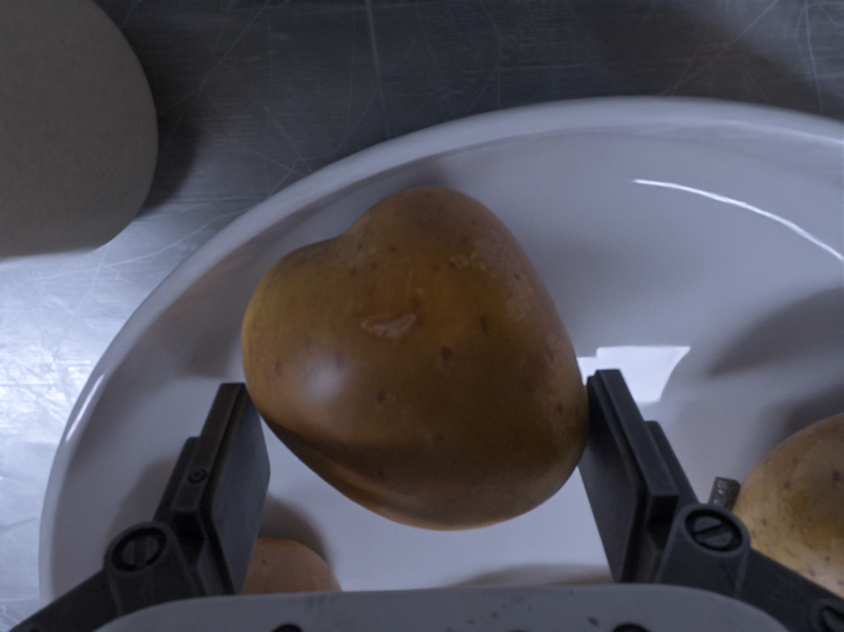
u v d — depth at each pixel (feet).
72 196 0.452
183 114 0.556
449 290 0.365
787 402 0.575
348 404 0.378
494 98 0.529
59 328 0.636
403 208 0.392
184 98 0.551
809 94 0.506
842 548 0.435
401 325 0.363
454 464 0.392
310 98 0.542
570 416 0.420
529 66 0.518
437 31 0.516
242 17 0.525
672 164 0.510
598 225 0.538
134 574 0.353
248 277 0.560
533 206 0.538
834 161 0.404
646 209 0.530
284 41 0.529
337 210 0.535
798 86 0.505
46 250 0.479
